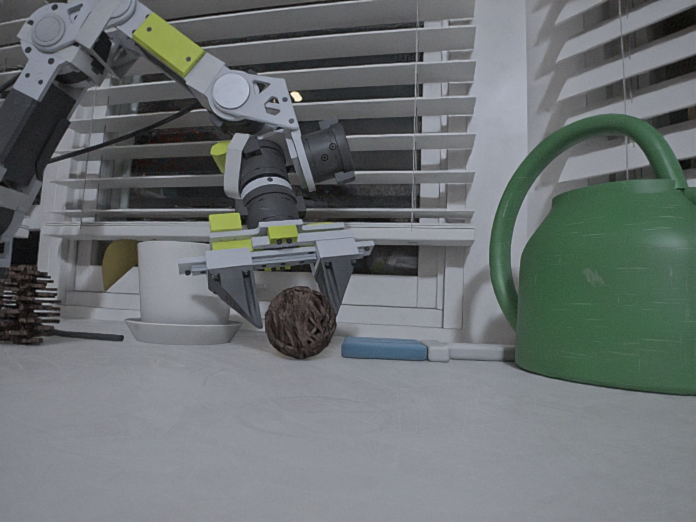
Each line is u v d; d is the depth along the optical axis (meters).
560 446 0.181
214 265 0.415
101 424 0.182
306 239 0.456
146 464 0.143
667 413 0.242
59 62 0.496
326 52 0.713
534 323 0.378
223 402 0.234
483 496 0.131
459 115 0.681
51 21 0.490
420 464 0.157
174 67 0.491
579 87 0.540
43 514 0.105
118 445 0.159
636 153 0.483
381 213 0.656
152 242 0.478
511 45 0.673
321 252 0.453
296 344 0.386
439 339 0.659
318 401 0.248
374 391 0.282
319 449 0.168
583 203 0.362
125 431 0.176
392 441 0.182
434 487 0.137
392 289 0.710
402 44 0.680
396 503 0.125
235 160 0.492
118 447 0.157
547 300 0.365
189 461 0.149
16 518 0.102
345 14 0.695
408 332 0.669
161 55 0.491
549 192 0.620
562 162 0.606
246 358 0.401
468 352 0.453
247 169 0.489
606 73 0.517
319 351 0.405
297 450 0.166
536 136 0.644
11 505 0.108
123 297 0.799
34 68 0.495
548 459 0.165
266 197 0.465
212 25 0.735
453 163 0.677
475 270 0.657
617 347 0.314
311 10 0.686
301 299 0.391
